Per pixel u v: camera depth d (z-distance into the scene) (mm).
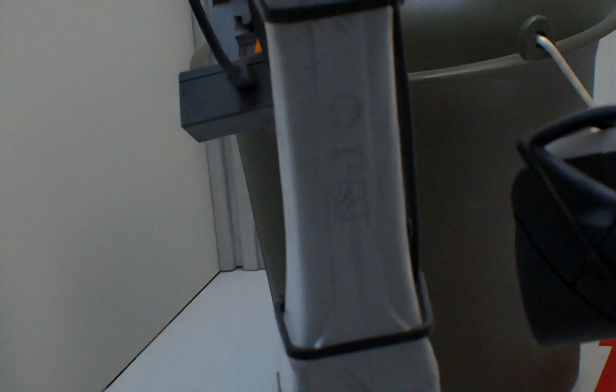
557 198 685
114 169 1425
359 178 700
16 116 1268
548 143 682
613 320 694
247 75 970
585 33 1147
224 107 987
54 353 1316
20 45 1277
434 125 1131
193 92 996
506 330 1189
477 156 1143
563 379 1241
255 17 889
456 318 1175
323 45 684
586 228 691
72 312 1346
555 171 670
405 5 1395
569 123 668
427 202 1148
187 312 1543
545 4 1334
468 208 1152
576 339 709
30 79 1290
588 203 694
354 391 722
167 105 1532
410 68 1394
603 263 686
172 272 1533
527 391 1212
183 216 1560
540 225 702
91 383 1375
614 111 651
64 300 1334
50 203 1316
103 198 1404
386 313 715
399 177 707
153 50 1506
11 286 1255
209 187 1620
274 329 1473
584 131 1211
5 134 1252
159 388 1383
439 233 1155
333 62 686
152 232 1494
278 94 711
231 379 1380
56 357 1319
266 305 1532
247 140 1217
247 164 1234
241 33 1032
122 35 1446
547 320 703
